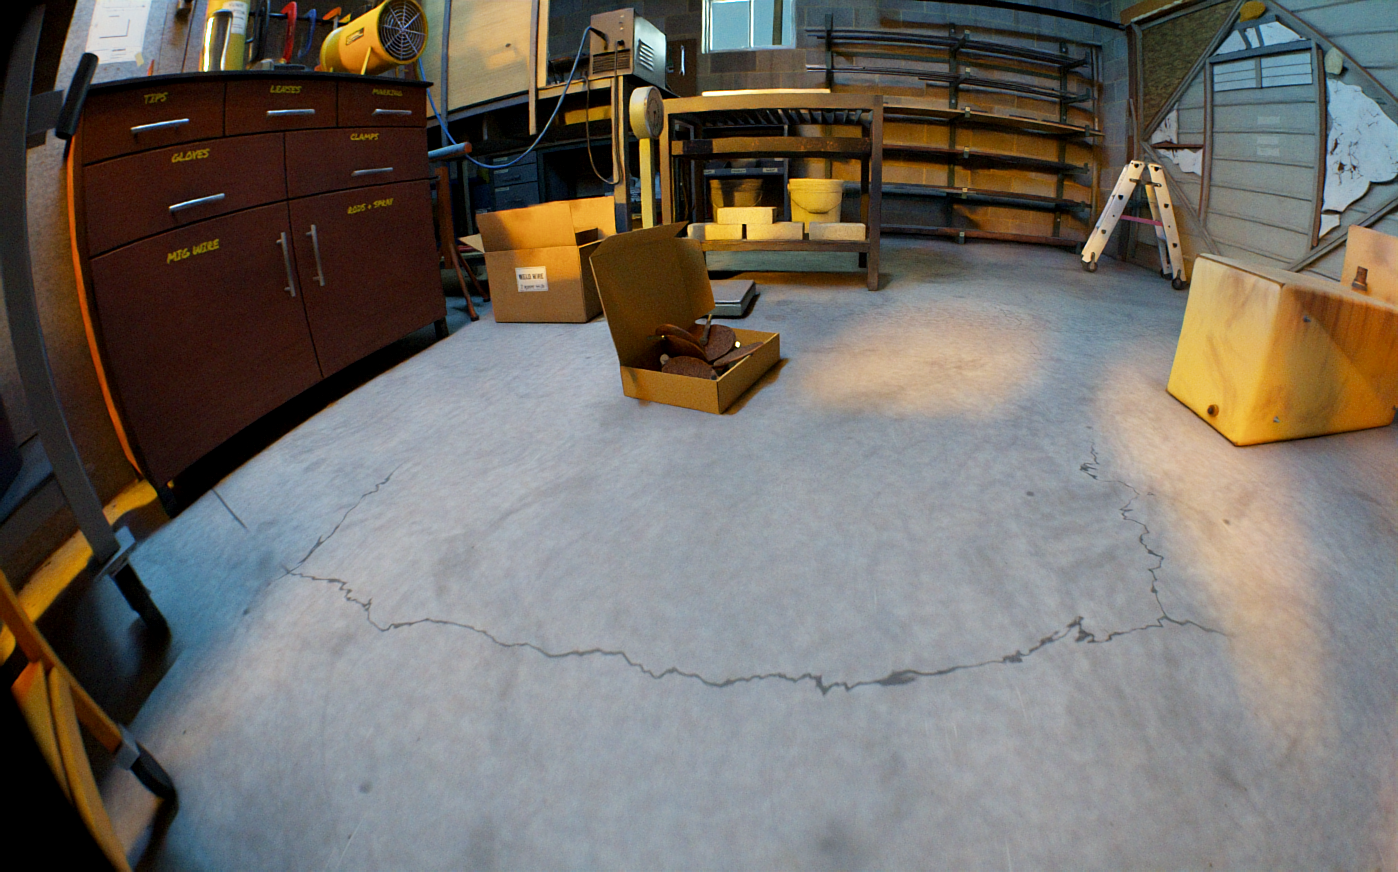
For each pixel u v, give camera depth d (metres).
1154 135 2.745
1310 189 1.399
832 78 3.554
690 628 0.467
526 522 0.611
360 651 0.345
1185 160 2.441
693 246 1.232
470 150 1.470
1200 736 0.259
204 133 0.402
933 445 0.826
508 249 1.452
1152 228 3.001
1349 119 0.985
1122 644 0.396
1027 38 3.231
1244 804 0.167
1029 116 3.510
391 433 0.811
